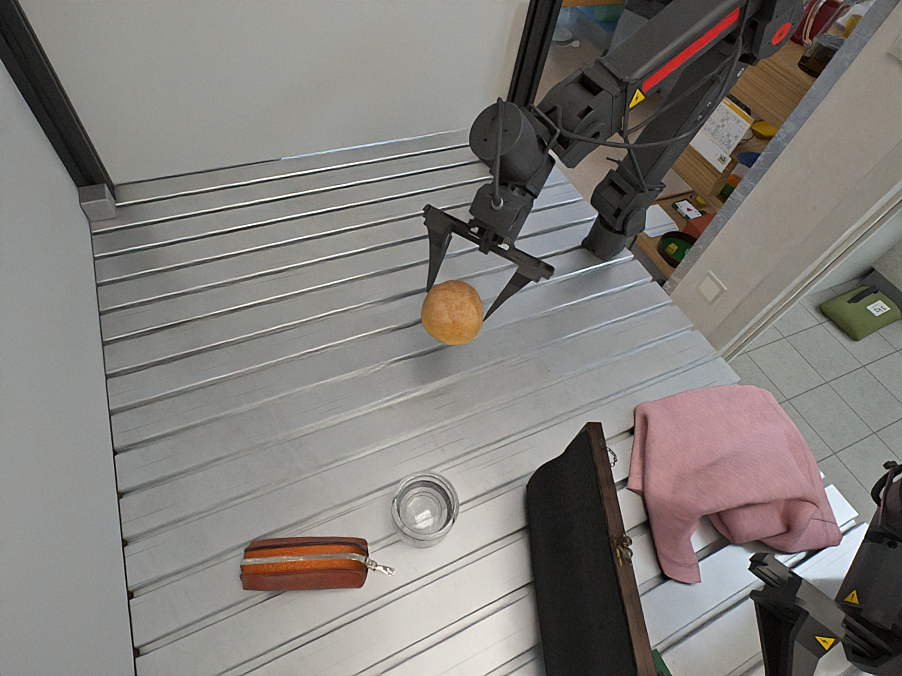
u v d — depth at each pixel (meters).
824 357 1.775
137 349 0.630
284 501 0.545
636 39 0.525
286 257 0.749
